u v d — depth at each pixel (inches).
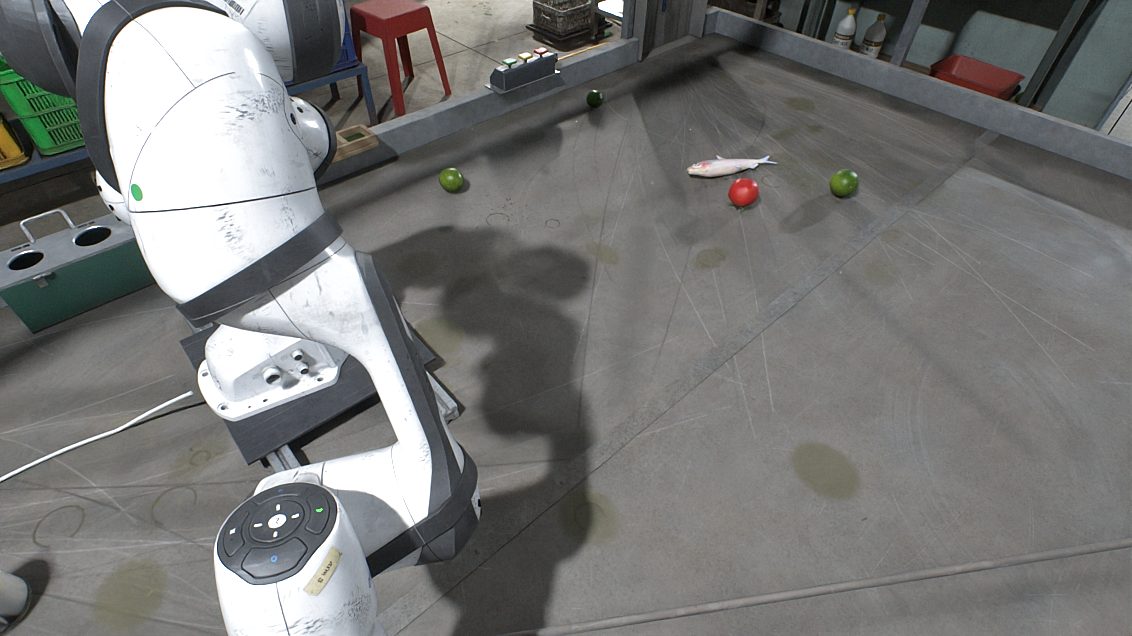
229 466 33.36
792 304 43.14
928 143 59.97
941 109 64.54
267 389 34.58
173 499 31.92
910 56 118.71
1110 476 33.62
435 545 18.09
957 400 37.25
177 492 32.21
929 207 52.05
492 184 53.73
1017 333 41.42
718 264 46.25
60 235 41.24
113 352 39.15
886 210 51.65
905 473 33.59
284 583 13.60
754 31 76.19
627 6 68.66
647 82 69.18
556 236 48.48
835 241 48.48
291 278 14.89
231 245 14.02
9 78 78.93
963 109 63.00
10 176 83.94
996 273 45.91
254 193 14.03
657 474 33.34
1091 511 32.10
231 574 13.62
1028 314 42.77
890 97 67.19
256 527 14.42
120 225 42.12
